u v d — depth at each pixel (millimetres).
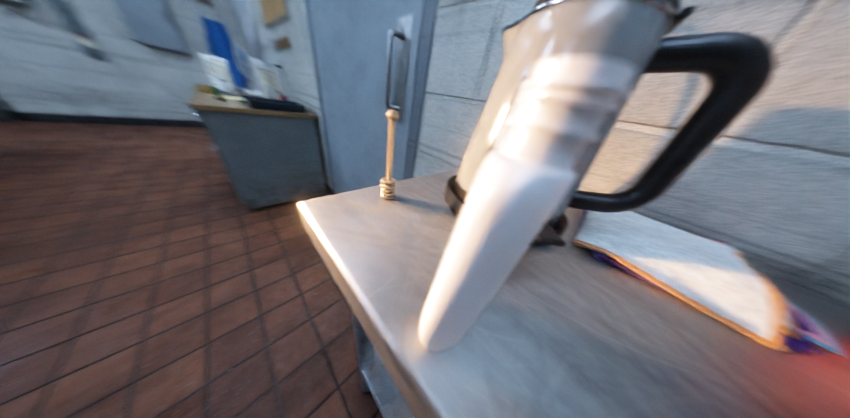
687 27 239
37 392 512
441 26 476
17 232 888
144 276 821
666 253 186
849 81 186
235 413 543
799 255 230
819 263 223
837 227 210
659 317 143
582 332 120
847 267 212
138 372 577
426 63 536
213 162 1865
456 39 458
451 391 83
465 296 62
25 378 529
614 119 150
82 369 562
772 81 212
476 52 433
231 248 1029
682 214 286
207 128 997
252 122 1098
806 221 221
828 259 219
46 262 798
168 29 2145
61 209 1048
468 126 504
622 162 316
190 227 1103
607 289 159
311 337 738
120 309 705
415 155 693
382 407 421
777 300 151
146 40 2084
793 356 134
